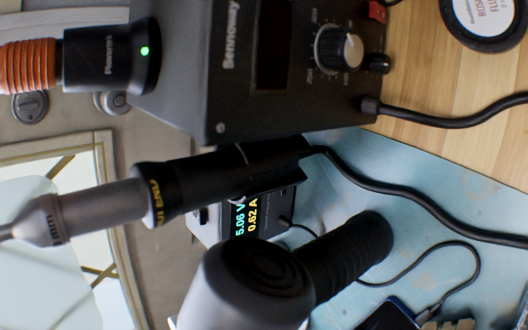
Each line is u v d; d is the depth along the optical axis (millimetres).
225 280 114
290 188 280
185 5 116
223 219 237
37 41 108
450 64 155
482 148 148
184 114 130
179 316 137
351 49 137
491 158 143
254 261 130
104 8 313
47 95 336
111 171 442
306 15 131
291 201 288
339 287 167
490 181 144
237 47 113
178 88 132
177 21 125
